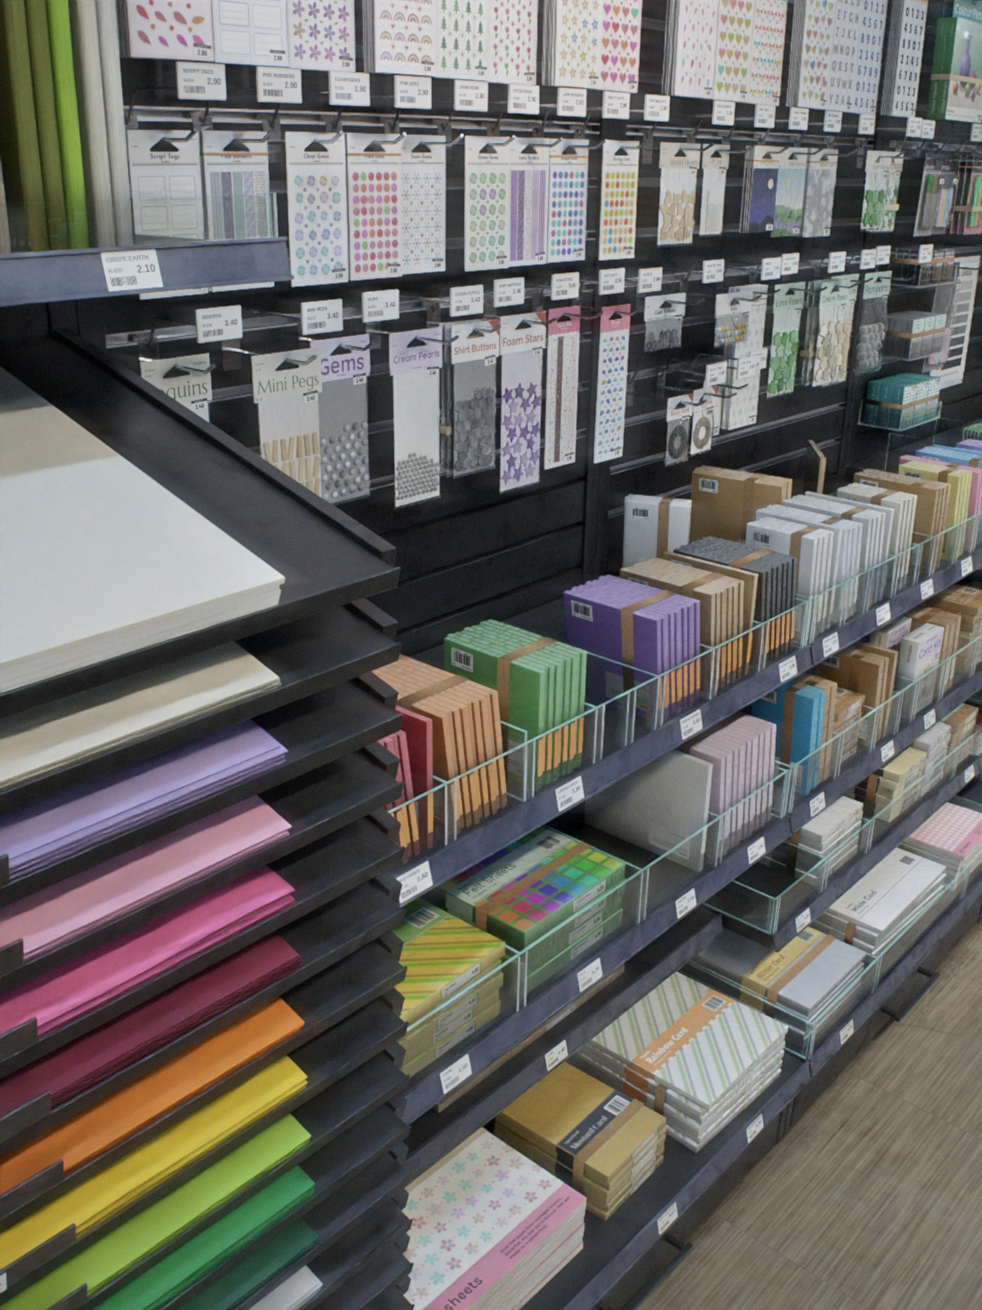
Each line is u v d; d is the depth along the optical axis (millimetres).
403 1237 1268
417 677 1318
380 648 972
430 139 1454
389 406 1597
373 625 997
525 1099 1828
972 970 2568
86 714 811
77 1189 912
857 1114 2175
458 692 1283
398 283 1550
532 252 1626
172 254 907
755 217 1979
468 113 1559
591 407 1914
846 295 2233
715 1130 1869
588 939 1588
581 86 1584
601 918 1602
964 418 3117
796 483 2511
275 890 963
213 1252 1016
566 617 1595
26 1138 830
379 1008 1137
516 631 1446
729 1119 1897
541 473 1873
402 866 1241
